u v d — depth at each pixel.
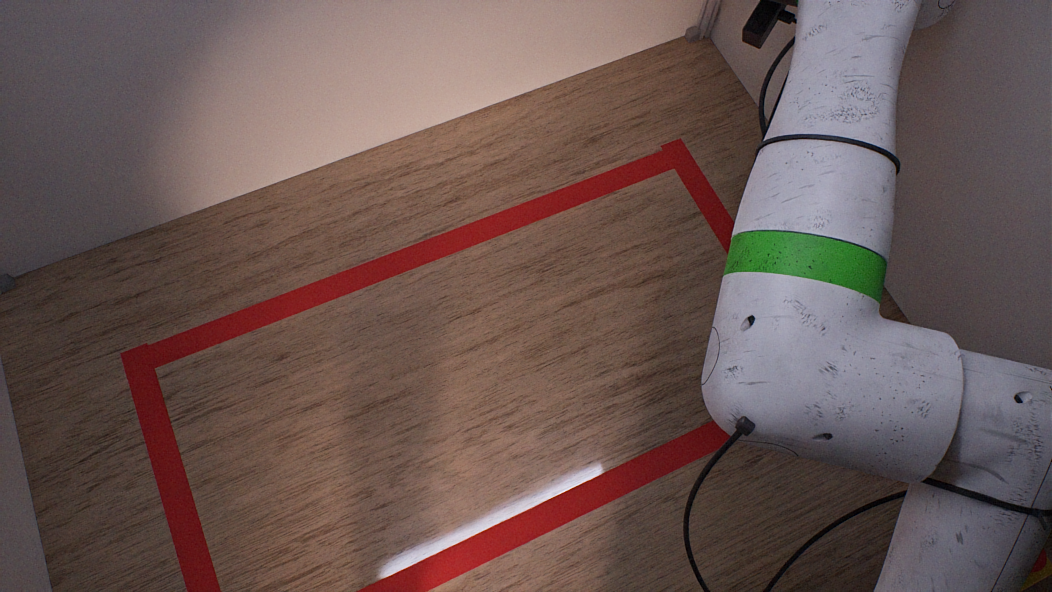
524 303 1.158
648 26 1.300
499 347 1.129
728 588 1.008
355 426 1.077
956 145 0.952
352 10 0.998
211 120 1.055
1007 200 0.913
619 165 1.258
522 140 1.272
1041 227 0.884
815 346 0.589
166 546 1.008
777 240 0.612
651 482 1.059
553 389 1.106
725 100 1.315
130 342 1.116
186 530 1.017
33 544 0.985
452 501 1.041
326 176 1.234
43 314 1.129
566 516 1.037
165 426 1.070
